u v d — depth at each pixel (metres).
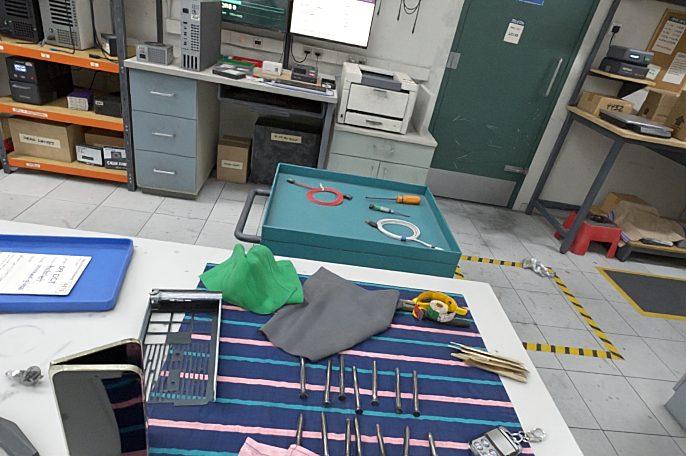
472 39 2.803
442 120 3.071
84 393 0.381
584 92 2.937
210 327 0.647
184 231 2.306
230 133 3.057
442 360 0.677
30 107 2.327
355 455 0.509
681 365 2.086
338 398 0.572
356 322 0.695
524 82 2.957
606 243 3.143
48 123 2.435
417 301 0.771
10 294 0.627
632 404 1.791
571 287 2.551
